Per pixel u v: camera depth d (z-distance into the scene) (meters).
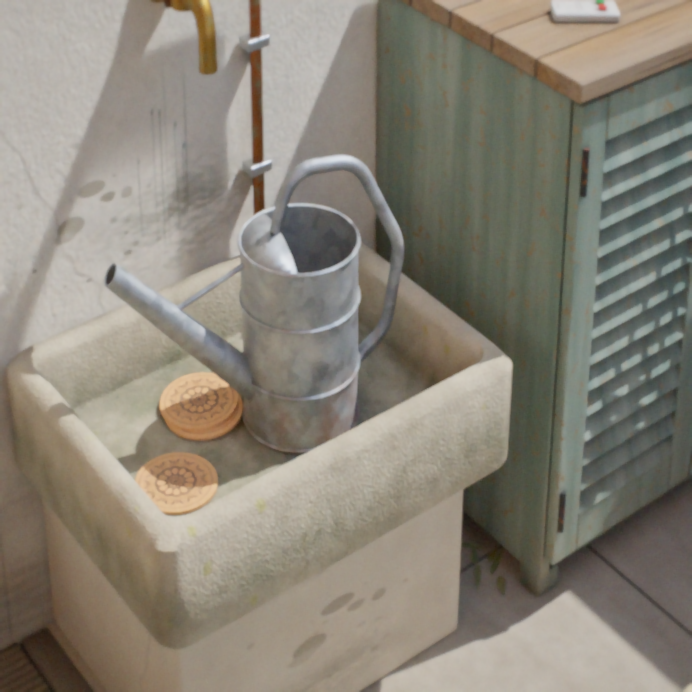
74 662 2.039
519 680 2.020
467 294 2.093
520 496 2.107
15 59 1.779
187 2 1.802
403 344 2.038
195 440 1.915
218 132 2.004
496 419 1.906
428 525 1.973
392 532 1.933
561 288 1.936
